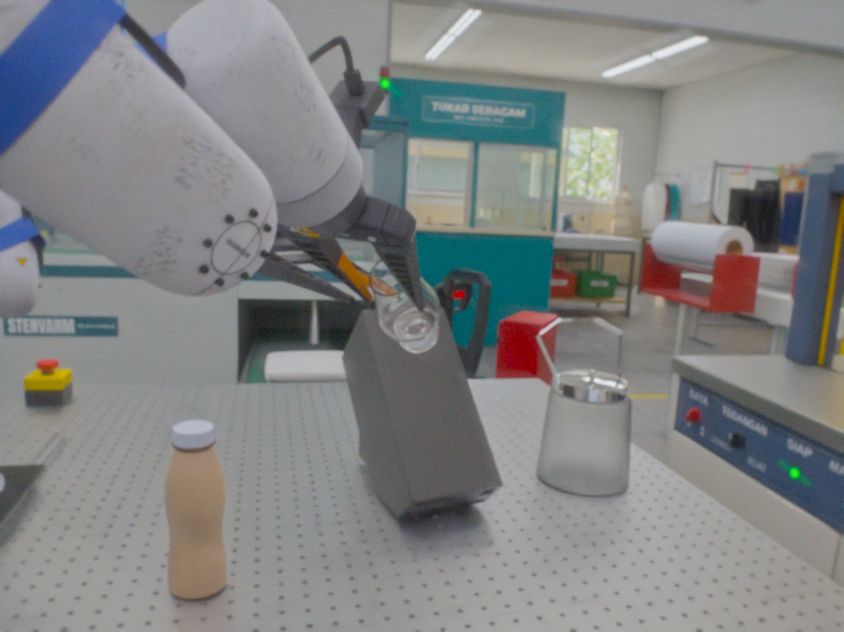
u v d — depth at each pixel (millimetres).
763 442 1294
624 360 5070
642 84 9450
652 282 3186
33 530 766
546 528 842
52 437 1006
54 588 656
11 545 730
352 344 980
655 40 6958
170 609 637
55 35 221
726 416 1412
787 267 2874
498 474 852
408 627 631
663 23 4884
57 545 737
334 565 733
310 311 2366
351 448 1083
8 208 776
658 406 3906
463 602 675
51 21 219
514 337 3018
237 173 290
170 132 254
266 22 327
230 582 689
